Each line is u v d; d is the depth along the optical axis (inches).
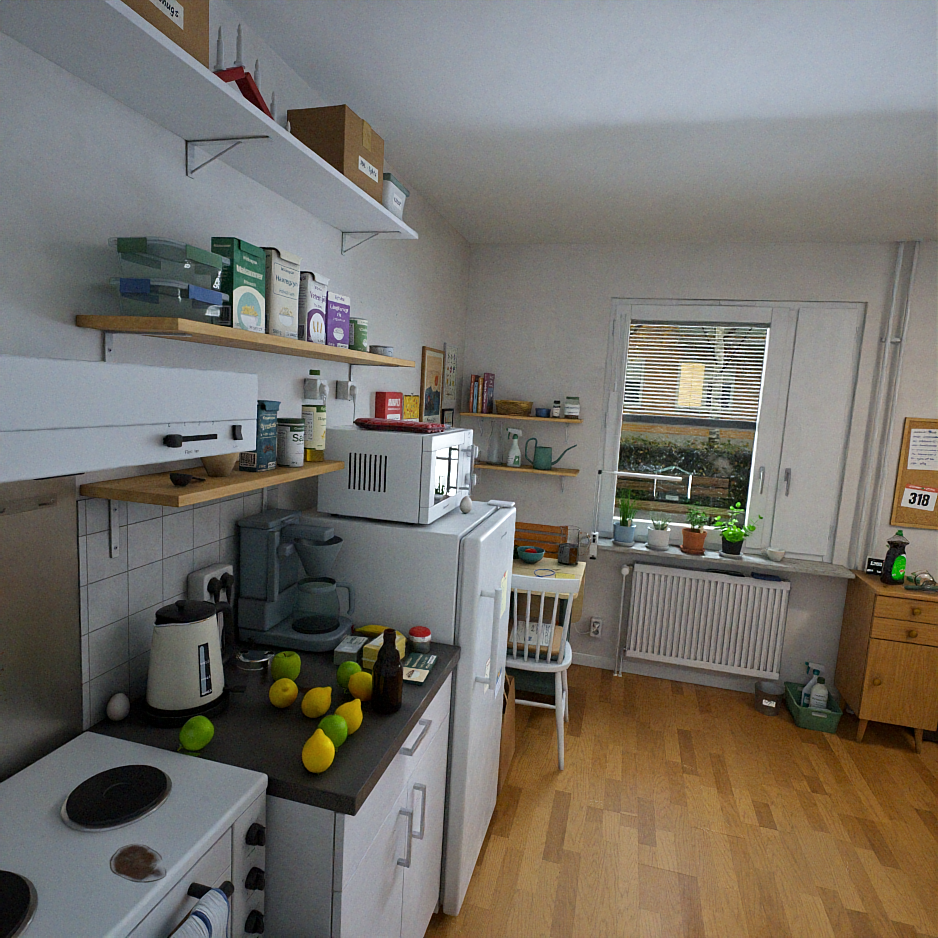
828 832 93.10
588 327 138.12
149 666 50.41
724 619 133.67
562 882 80.55
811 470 130.14
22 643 42.43
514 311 142.00
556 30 57.98
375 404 97.85
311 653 64.13
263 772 44.22
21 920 30.10
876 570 123.13
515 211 116.00
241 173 61.05
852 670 121.42
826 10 52.84
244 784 41.72
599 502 142.28
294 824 43.76
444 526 70.89
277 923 45.10
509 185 101.75
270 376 69.00
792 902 79.46
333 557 65.70
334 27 59.58
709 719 124.61
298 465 61.98
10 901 31.02
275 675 57.05
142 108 47.49
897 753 116.05
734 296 129.75
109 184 46.28
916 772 110.19
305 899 44.21
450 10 55.86
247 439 39.48
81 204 44.15
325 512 72.05
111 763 43.14
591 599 144.61
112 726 48.86
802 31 55.96
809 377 128.34
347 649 61.77
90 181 44.69
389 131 83.04
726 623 133.35
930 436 122.84
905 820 96.90
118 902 31.87
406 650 66.21
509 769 104.15
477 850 80.77
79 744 45.11
